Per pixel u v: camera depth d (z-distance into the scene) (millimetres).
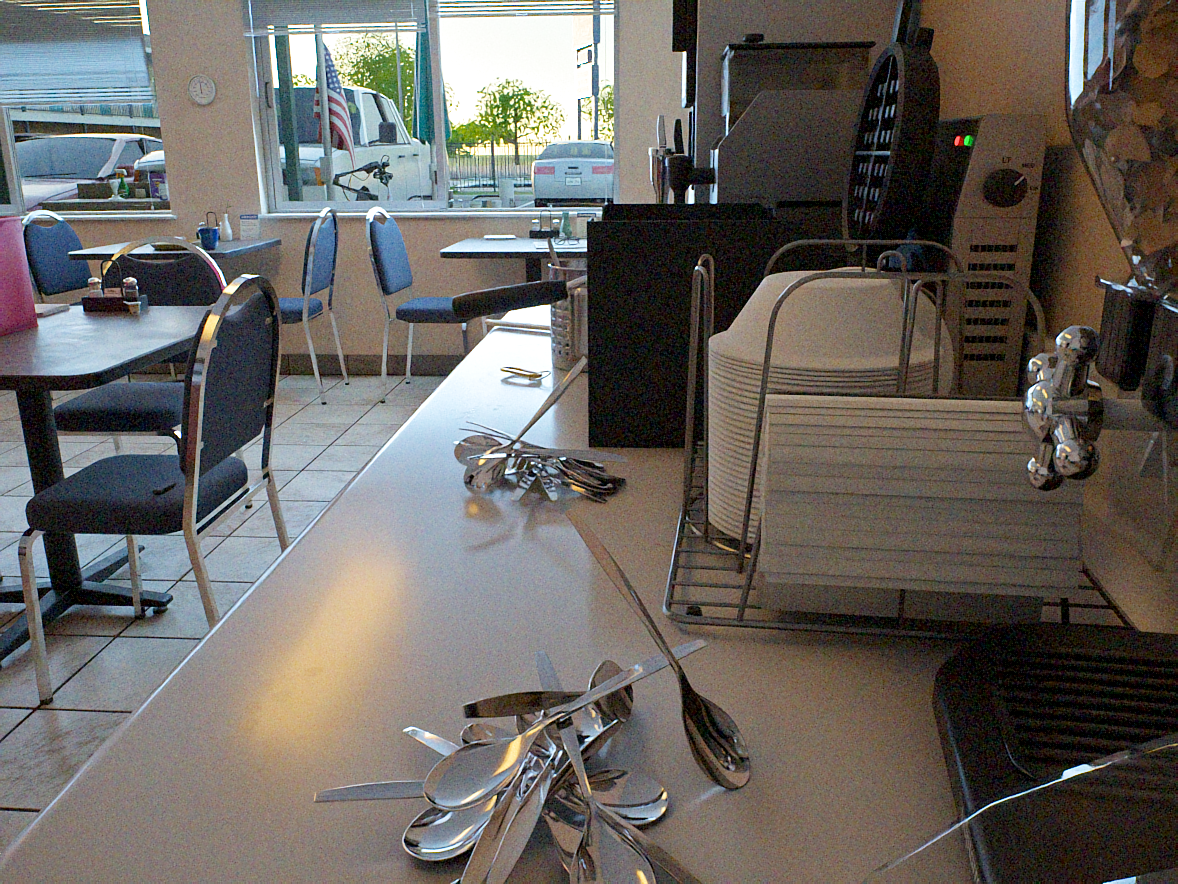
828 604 525
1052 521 455
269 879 352
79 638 2422
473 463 756
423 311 4567
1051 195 853
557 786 370
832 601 524
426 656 510
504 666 499
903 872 353
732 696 470
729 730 417
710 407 646
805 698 468
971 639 504
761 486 508
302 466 3757
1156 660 443
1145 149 321
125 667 2283
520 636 530
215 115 4961
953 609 515
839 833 374
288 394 4891
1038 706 411
